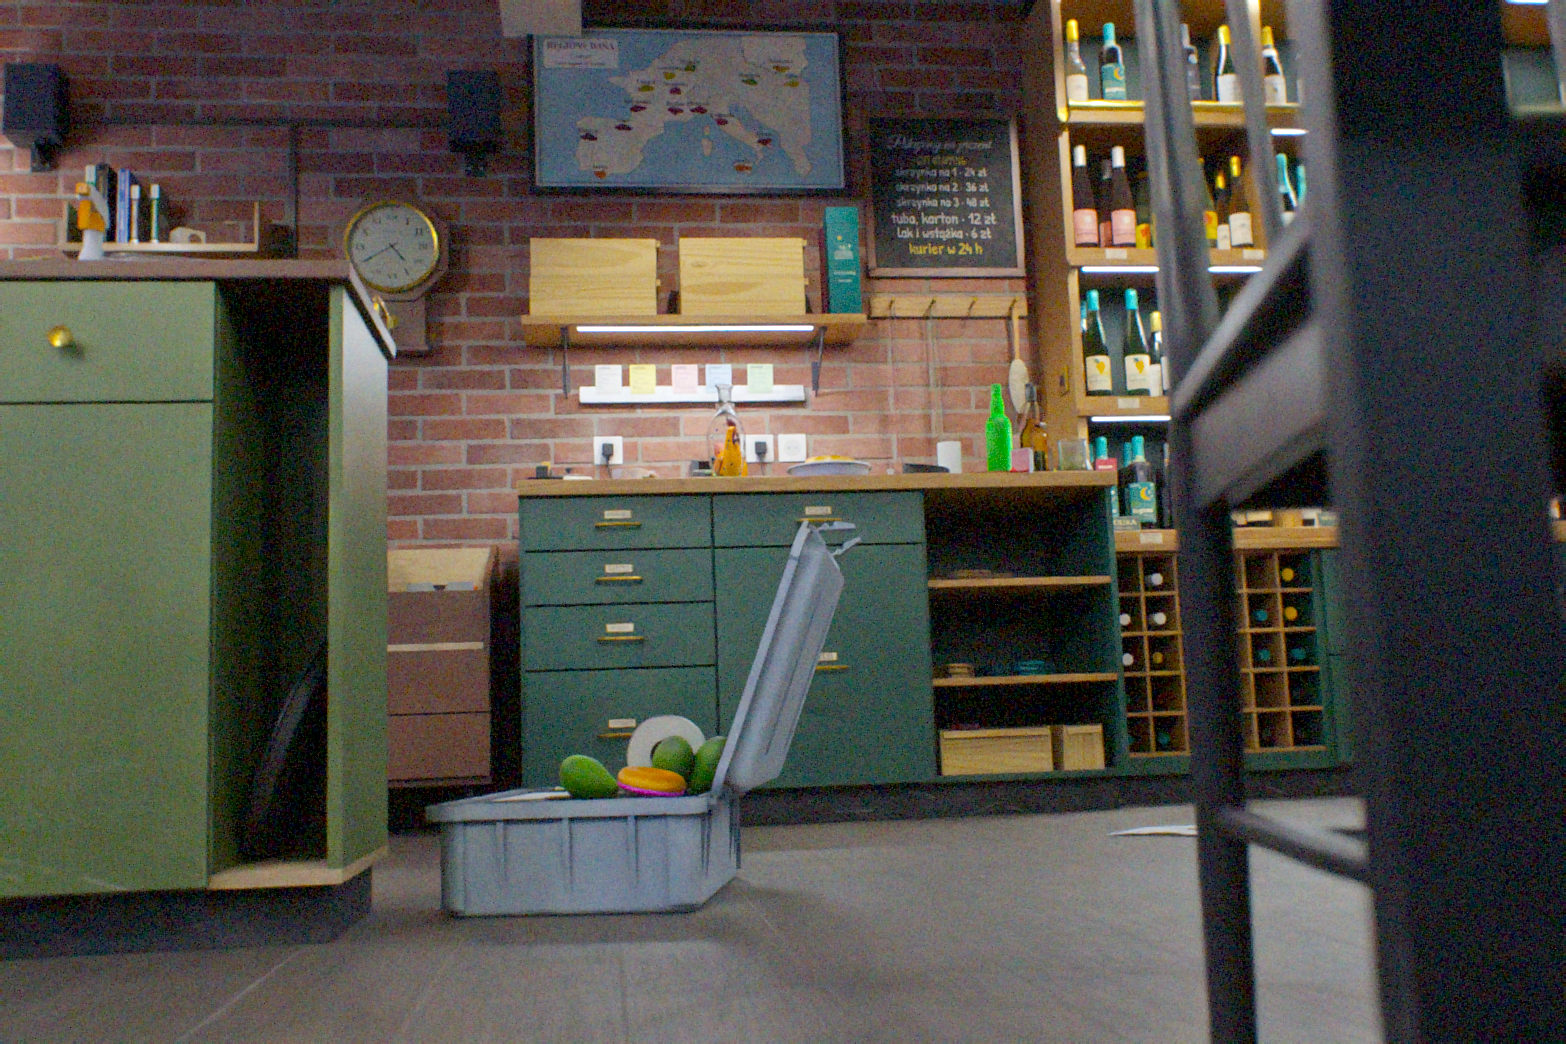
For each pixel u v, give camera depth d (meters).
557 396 4.491
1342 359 0.437
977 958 1.637
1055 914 1.967
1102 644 4.087
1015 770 3.962
